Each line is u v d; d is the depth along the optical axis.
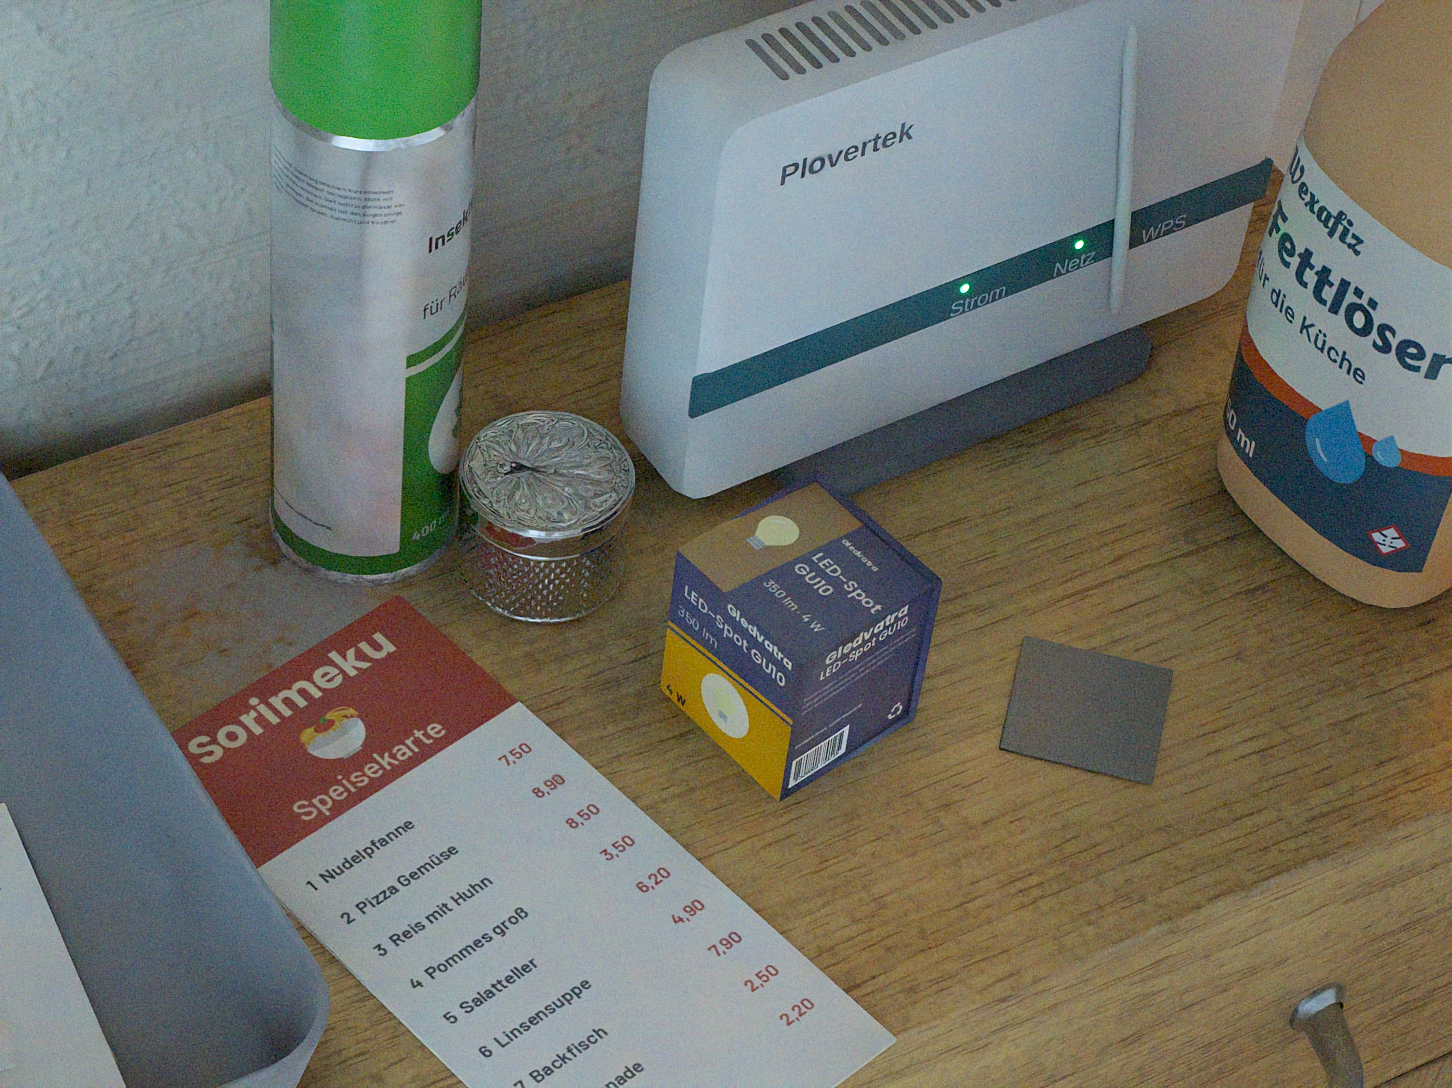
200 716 1.040
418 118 0.939
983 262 1.068
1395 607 1.069
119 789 1.012
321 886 1.000
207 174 1.077
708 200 0.991
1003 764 1.031
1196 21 1.036
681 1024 0.970
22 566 1.039
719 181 0.983
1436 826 1.025
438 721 1.039
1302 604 1.072
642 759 1.032
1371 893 1.056
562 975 0.980
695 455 1.066
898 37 0.993
